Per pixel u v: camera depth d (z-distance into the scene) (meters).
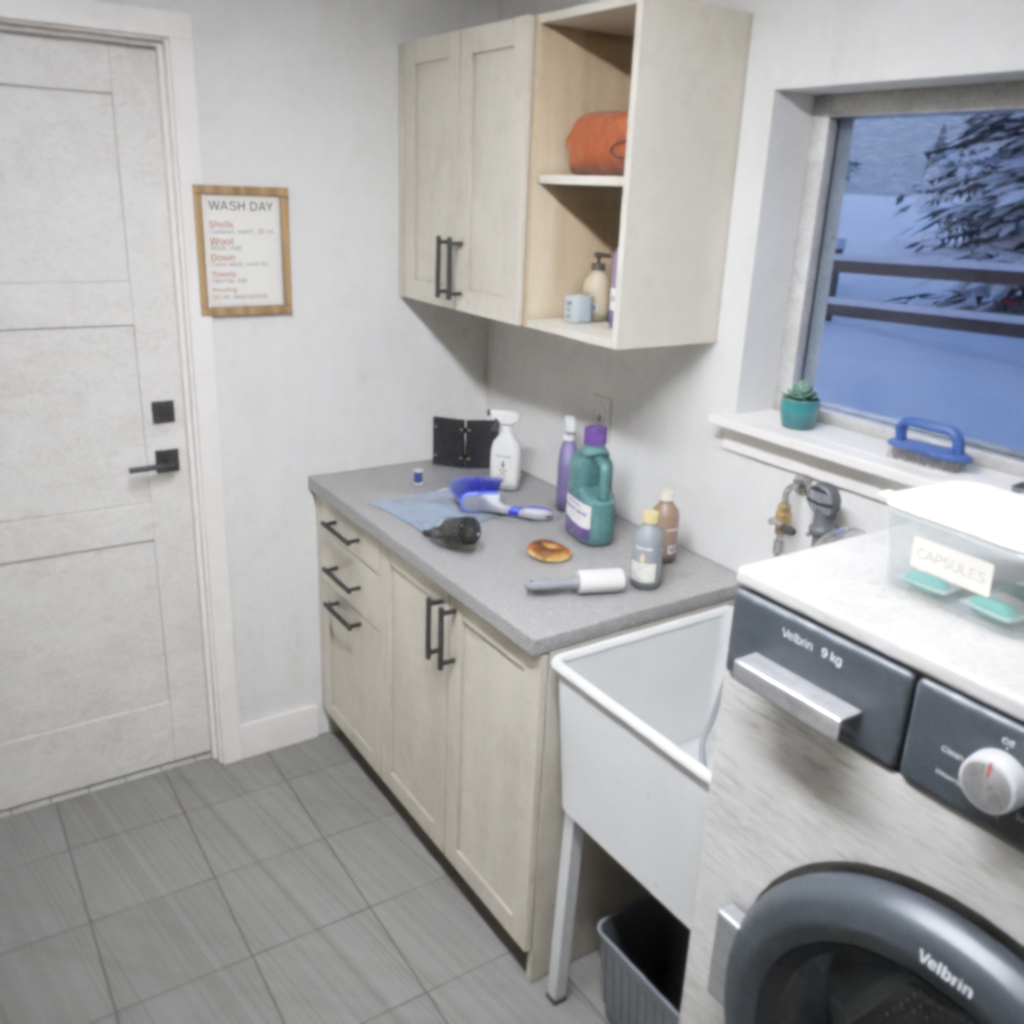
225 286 2.433
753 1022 1.063
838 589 0.979
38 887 2.339
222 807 2.664
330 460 2.764
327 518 2.711
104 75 2.206
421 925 2.270
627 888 2.213
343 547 2.638
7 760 2.562
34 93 2.148
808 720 0.927
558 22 1.991
